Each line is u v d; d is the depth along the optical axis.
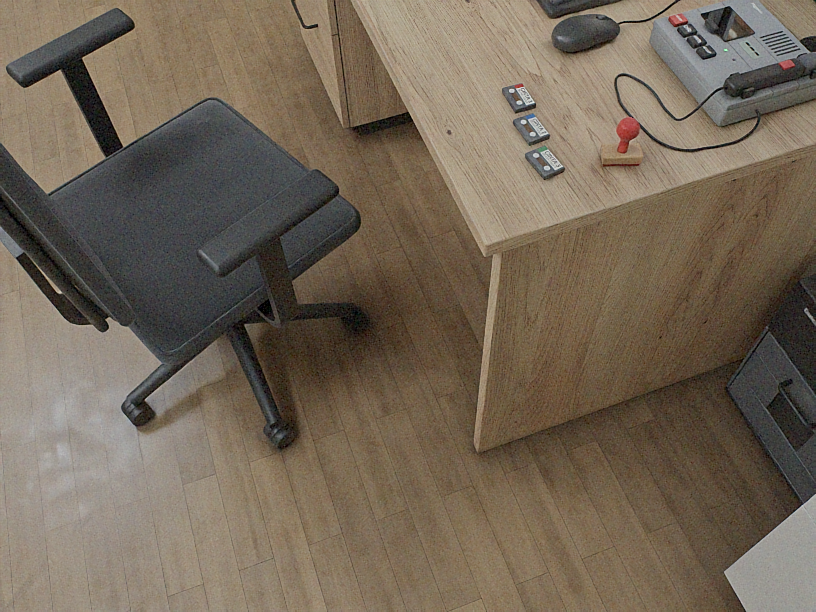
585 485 1.590
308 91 2.255
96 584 1.508
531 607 1.464
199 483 1.614
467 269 1.894
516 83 1.170
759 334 1.651
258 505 1.585
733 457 1.614
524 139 1.104
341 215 1.405
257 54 2.350
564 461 1.619
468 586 1.487
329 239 1.385
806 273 1.689
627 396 1.673
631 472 1.602
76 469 1.638
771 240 1.309
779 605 1.238
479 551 1.523
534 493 1.584
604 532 1.537
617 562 1.504
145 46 2.384
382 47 1.224
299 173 1.460
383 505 1.578
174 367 1.660
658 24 1.166
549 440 1.646
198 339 1.279
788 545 1.159
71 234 0.996
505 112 1.137
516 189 1.055
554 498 1.577
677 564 1.499
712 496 1.570
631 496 1.575
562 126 1.118
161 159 1.475
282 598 1.484
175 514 1.580
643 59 1.192
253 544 1.542
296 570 1.512
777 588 1.227
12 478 1.631
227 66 2.324
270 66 2.319
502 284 1.118
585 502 1.571
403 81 1.179
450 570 1.505
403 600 1.477
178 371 1.760
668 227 1.153
